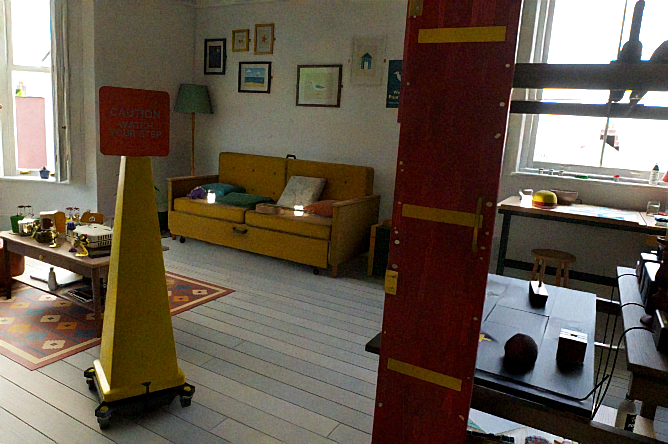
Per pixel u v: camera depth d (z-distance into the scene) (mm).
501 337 1413
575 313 1655
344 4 4413
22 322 2675
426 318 1154
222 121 5305
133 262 1830
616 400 2282
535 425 1084
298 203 4114
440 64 1060
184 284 3486
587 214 3096
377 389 1247
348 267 4217
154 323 1896
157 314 1899
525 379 1171
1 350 2348
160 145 1885
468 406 1131
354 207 3975
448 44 1045
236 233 4244
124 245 1806
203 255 4283
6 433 1754
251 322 2912
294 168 4633
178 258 4138
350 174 4344
